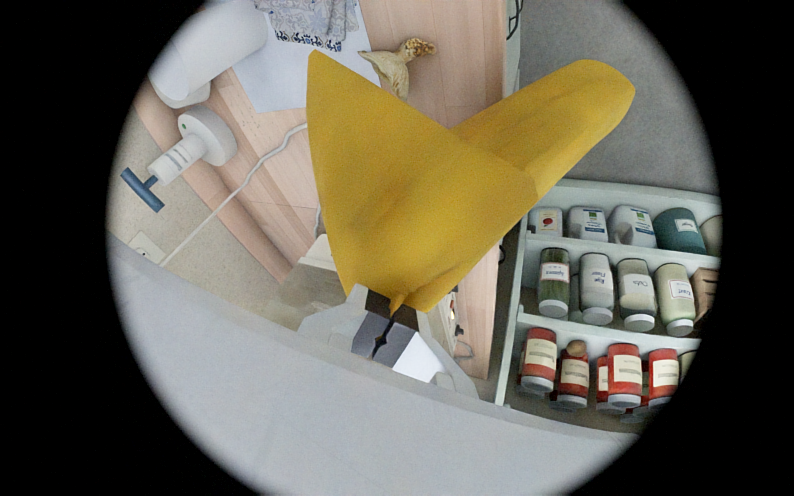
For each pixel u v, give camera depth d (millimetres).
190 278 512
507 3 381
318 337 63
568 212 1235
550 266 924
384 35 238
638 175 1073
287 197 502
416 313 101
